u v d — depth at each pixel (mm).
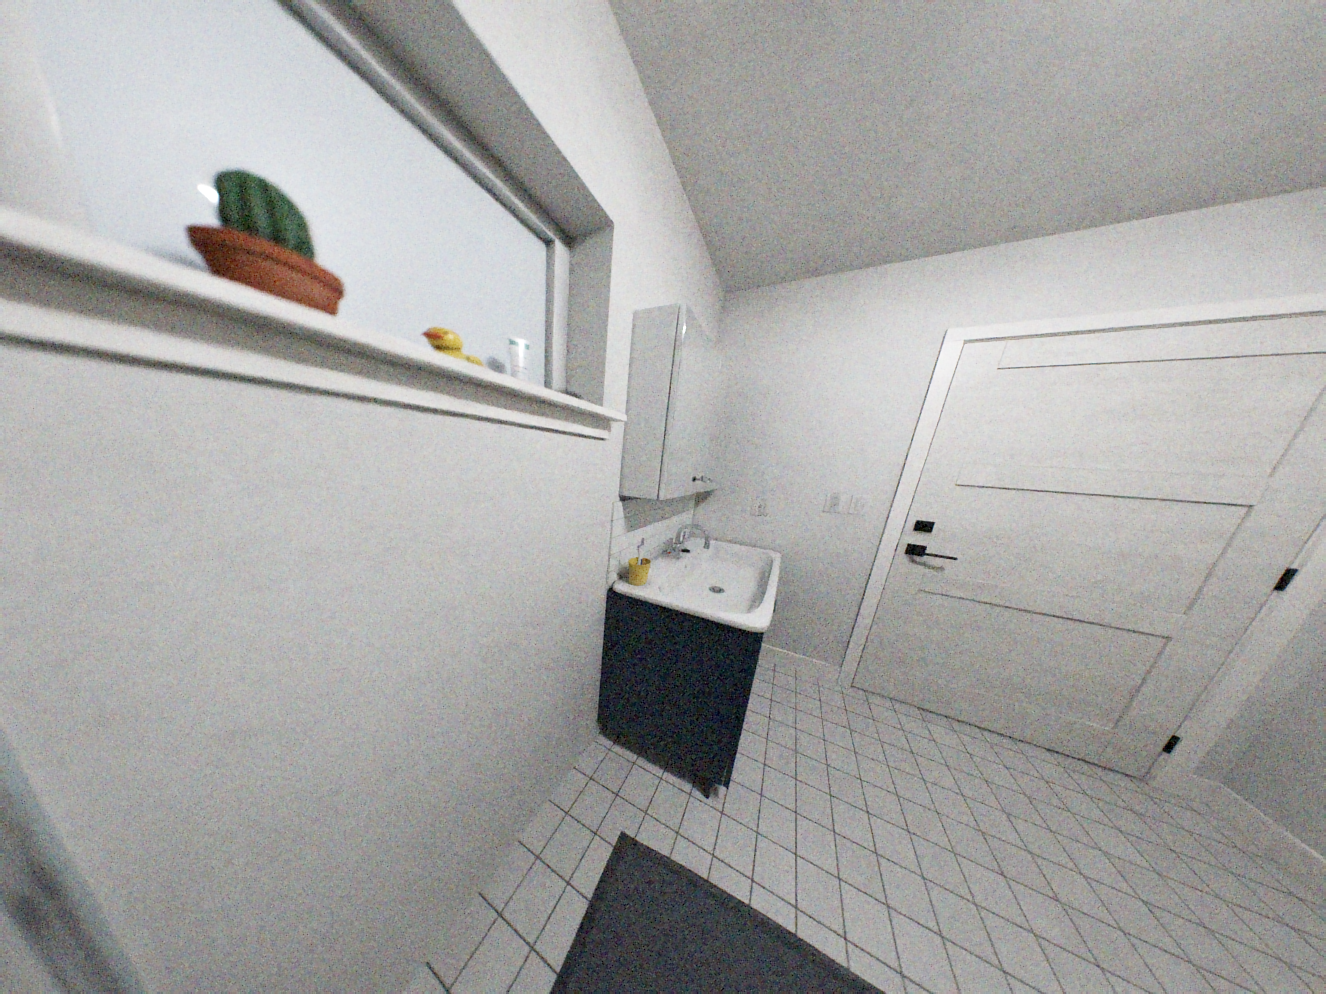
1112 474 930
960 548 1128
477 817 608
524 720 679
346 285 395
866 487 1215
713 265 1139
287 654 313
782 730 1122
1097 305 886
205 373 239
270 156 325
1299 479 793
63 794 222
